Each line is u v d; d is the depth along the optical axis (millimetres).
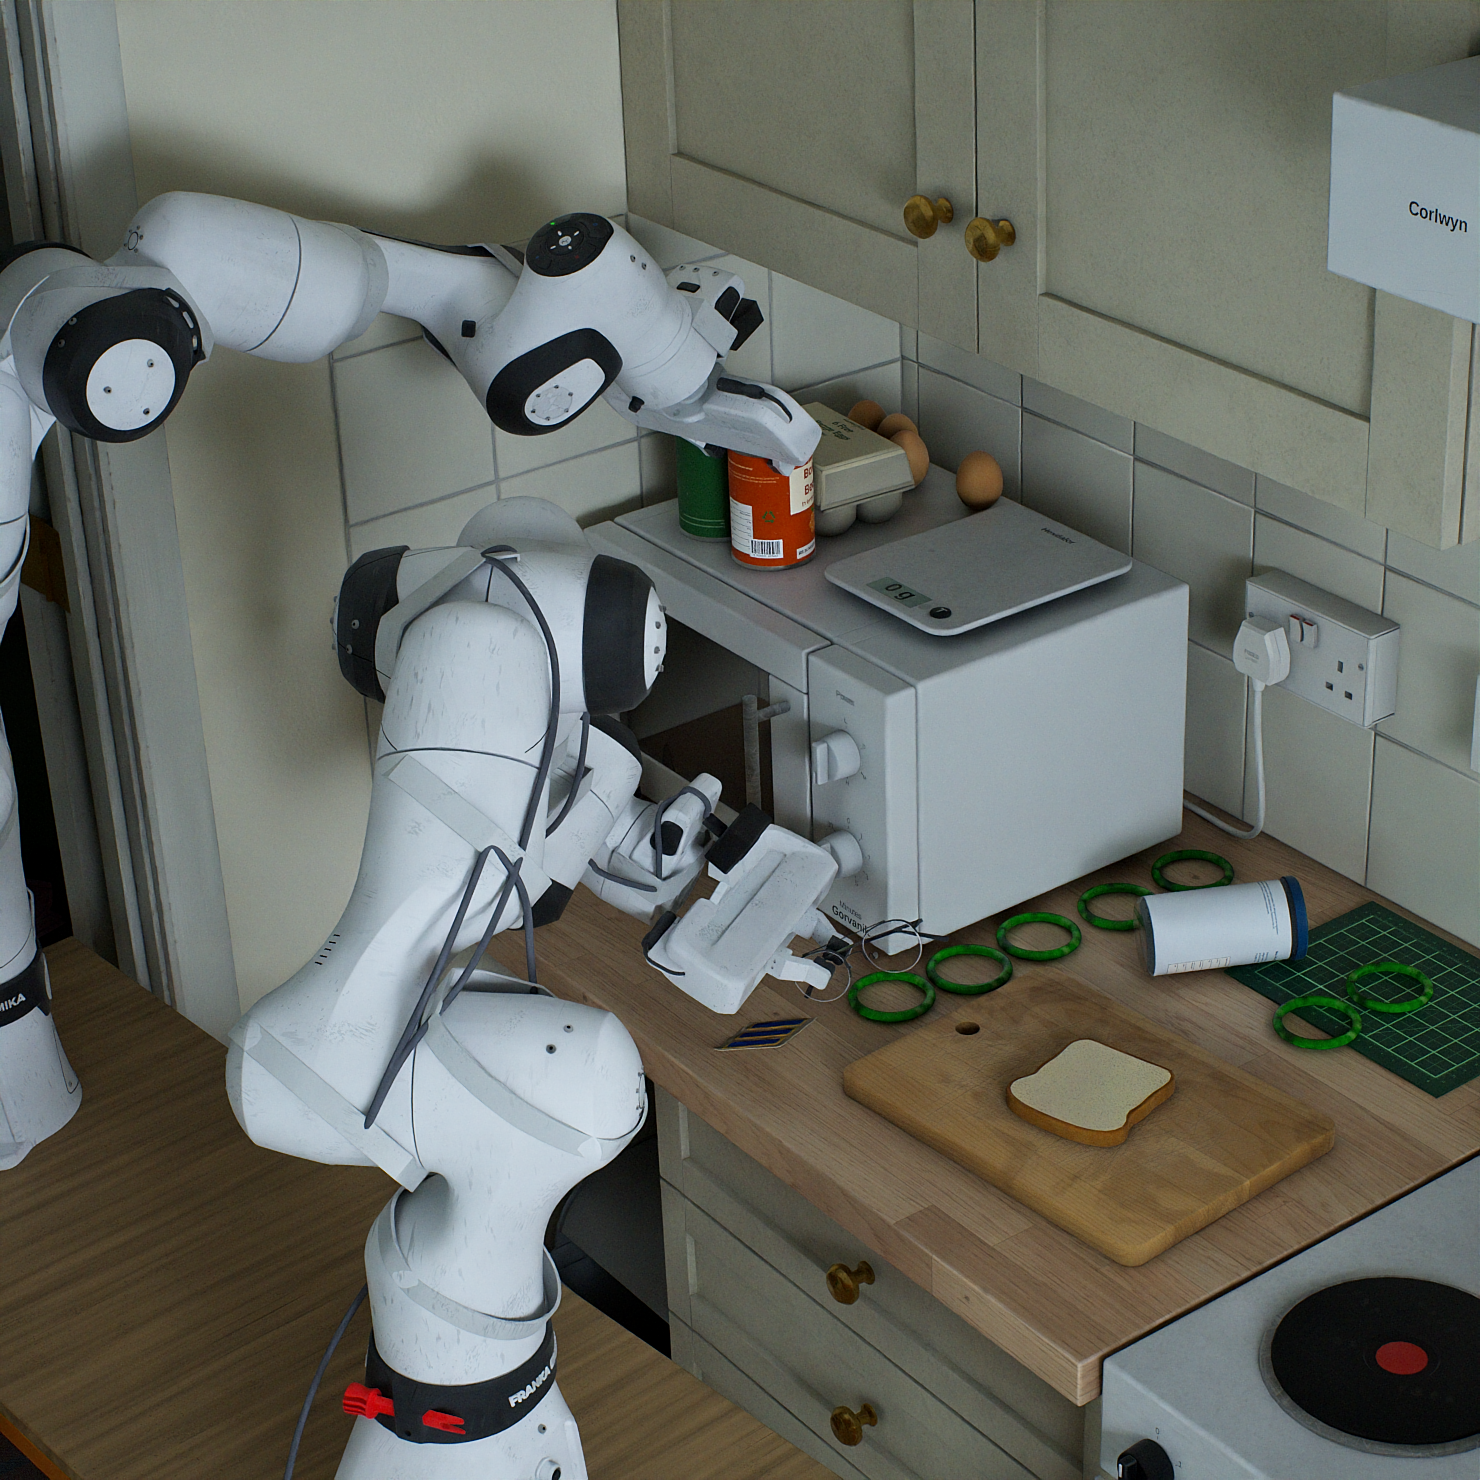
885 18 2371
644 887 2438
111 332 2156
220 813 2726
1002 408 2893
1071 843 2661
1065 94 2225
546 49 2639
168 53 2431
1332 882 2686
